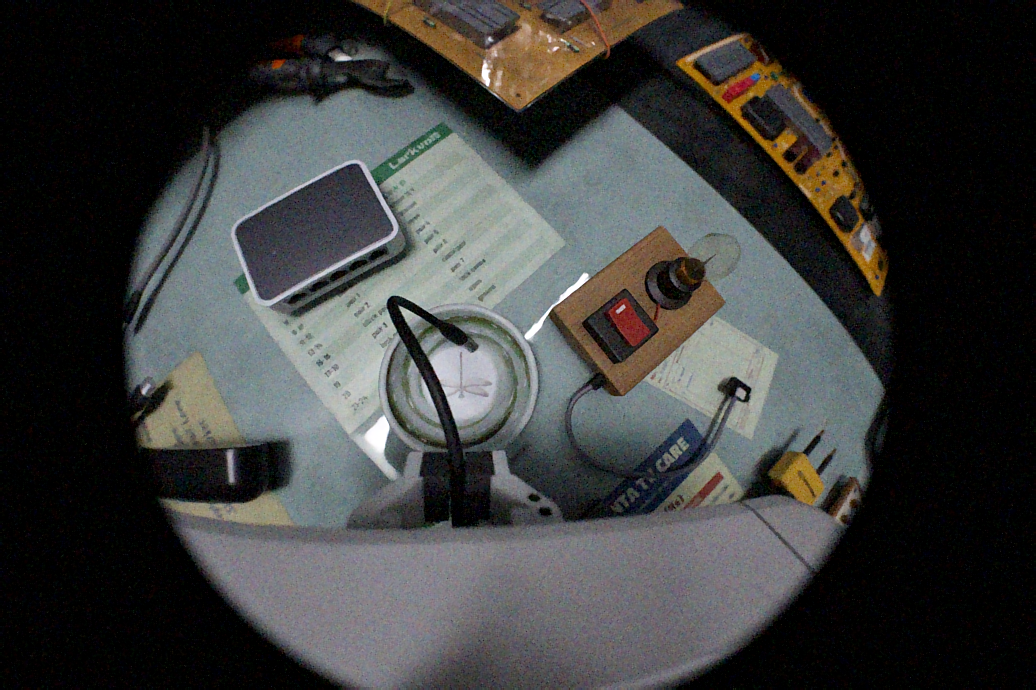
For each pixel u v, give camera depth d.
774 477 0.212
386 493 0.093
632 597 0.056
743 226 0.275
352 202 0.215
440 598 0.055
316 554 0.061
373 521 0.081
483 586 0.058
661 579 0.060
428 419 0.207
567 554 0.066
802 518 0.074
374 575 0.058
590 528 0.074
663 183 0.275
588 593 0.057
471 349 0.211
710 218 0.273
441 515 0.108
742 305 0.261
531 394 0.202
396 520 0.082
